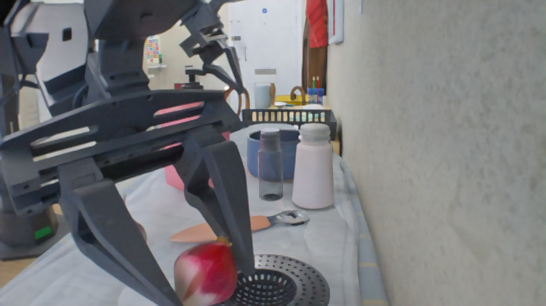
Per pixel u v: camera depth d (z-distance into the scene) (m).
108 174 0.199
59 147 0.178
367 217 0.589
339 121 1.285
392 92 0.417
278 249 0.375
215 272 0.175
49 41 0.205
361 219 0.441
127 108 0.193
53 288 0.289
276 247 0.379
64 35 0.220
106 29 0.157
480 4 0.174
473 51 0.189
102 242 0.152
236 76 0.552
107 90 0.182
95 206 0.151
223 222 0.215
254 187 0.551
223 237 0.203
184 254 0.182
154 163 0.224
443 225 0.237
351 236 0.397
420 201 0.297
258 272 0.304
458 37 0.211
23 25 0.214
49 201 0.173
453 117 0.225
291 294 0.280
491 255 0.162
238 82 0.560
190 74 0.509
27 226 0.616
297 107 1.837
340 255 0.359
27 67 0.238
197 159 0.216
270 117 1.391
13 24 0.213
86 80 0.198
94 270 0.325
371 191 0.560
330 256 0.358
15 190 0.146
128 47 0.187
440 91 0.250
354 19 0.796
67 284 0.298
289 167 0.553
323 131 0.445
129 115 0.200
